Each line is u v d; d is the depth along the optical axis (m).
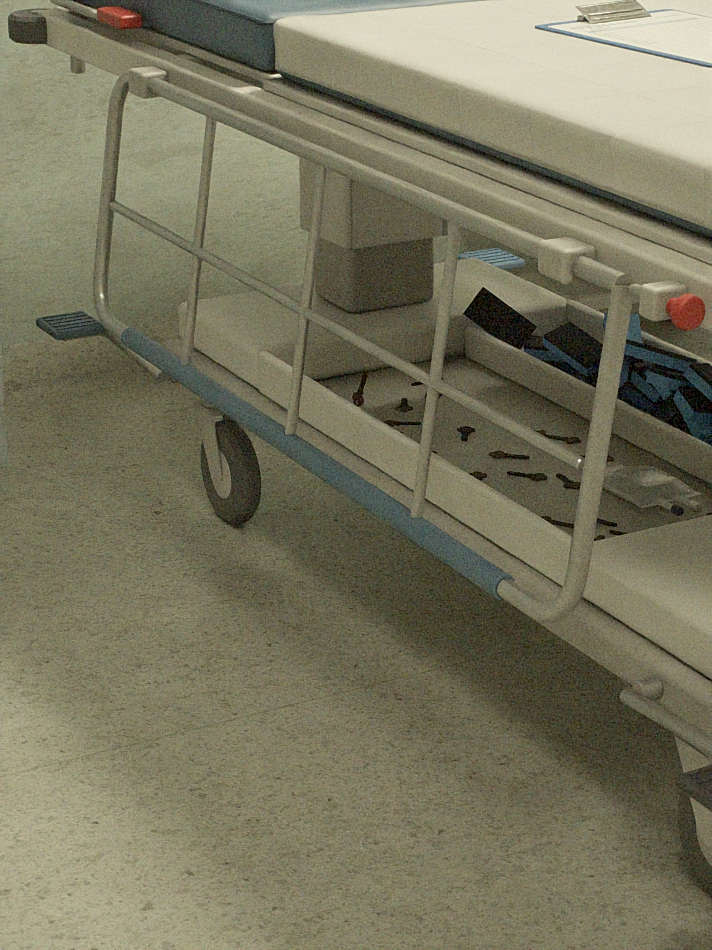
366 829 2.559
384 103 2.616
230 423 3.375
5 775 2.678
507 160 2.420
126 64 3.189
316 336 3.220
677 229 2.173
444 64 2.530
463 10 2.892
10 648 3.008
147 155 3.938
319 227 2.674
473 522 2.695
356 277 3.297
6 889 2.438
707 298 2.068
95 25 3.345
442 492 2.751
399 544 3.344
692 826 2.423
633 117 2.268
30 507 3.483
